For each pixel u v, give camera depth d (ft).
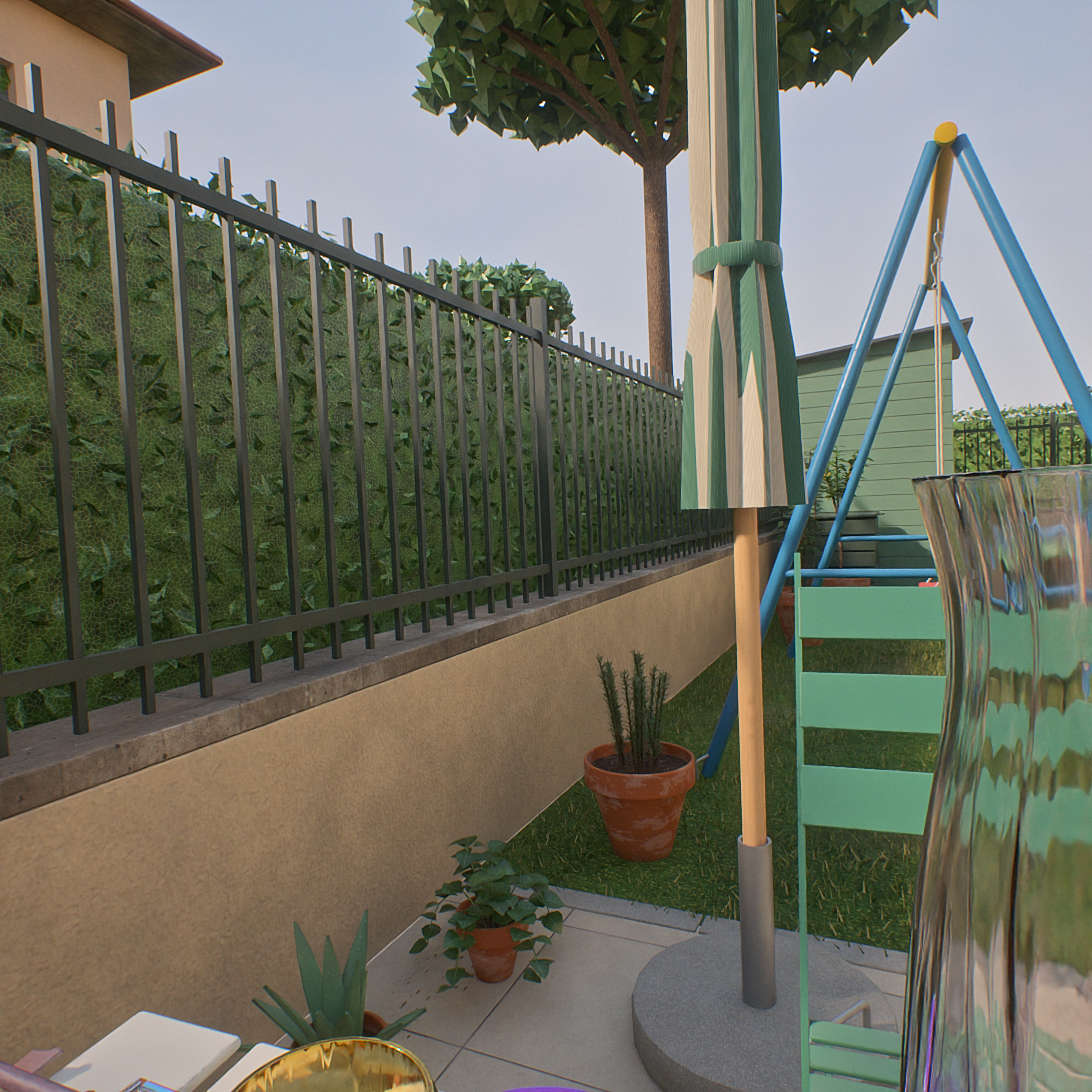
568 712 8.002
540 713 7.401
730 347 3.790
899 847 6.337
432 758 5.730
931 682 2.329
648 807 6.097
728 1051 3.766
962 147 7.129
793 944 4.642
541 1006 4.514
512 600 7.577
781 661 13.630
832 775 2.317
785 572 7.801
